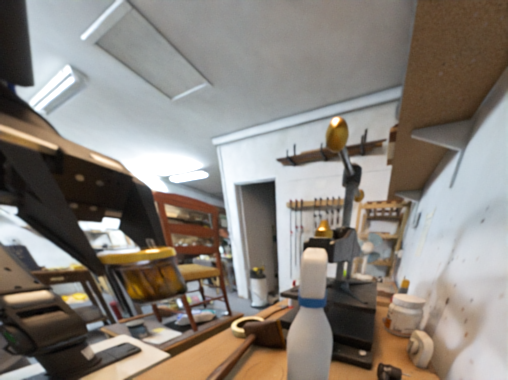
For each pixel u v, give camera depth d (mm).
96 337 1819
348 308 387
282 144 2054
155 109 1877
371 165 1784
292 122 1893
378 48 1208
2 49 124
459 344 341
